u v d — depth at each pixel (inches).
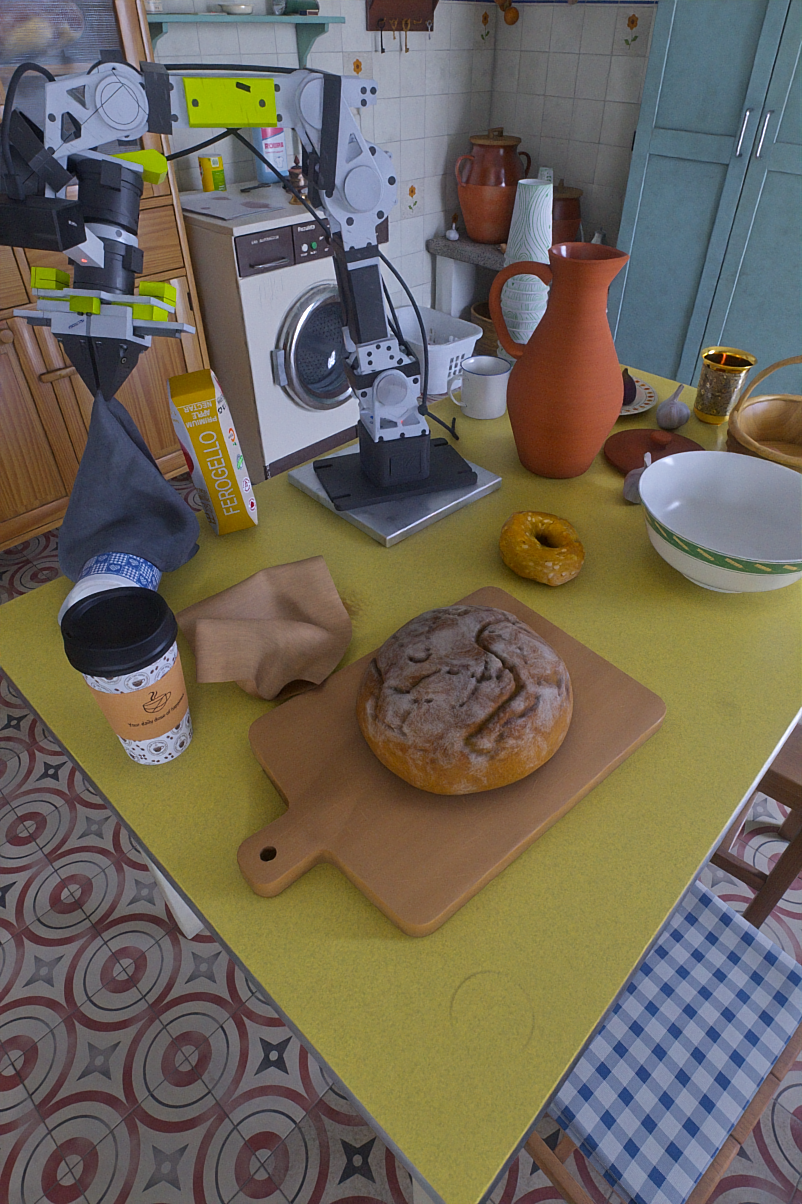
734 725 26.54
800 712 27.45
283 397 87.84
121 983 46.79
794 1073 43.23
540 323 36.55
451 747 21.40
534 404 36.90
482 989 19.19
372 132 107.00
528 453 39.69
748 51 79.36
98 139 24.30
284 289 80.71
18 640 29.52
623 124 108.98
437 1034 18.31
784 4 74.83
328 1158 39.71
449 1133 16.65
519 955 19.91
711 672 28.69
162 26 74.27
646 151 91.86
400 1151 16.57
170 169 70.14
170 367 80.26
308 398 88.56
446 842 21.69
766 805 58.27
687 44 83.15
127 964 47.75
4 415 69.06
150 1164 39.30
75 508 30.69
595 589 32.73
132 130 24.48
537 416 37.12
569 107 113.43
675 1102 27.29
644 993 30.41
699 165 88.58
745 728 26.43
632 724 25.42
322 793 22.99
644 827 23.14
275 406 87.53
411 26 102.86
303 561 30.11
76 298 26.32
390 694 22.64
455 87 114.92
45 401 71.30
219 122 25.29
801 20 74.50
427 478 38.20
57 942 48.77
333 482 37.74
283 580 30.05
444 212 125.97
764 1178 39.16
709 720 26.72
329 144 26.75
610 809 23.66
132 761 24.87
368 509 36.46
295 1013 18.65
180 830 22.80
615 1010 29.87
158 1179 38.78
